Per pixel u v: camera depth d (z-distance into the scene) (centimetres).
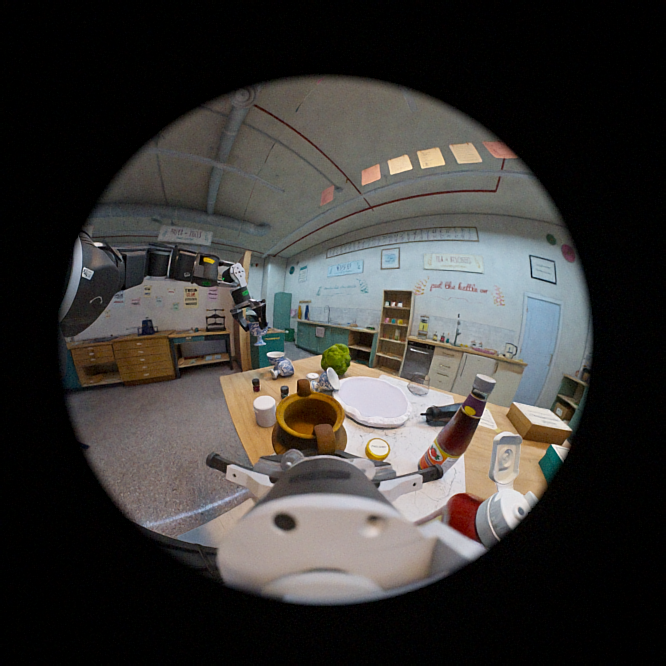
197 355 184.9
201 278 22.6
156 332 121.2
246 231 242.0
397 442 22.5
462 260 144.9
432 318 205.1
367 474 5.2
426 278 202.1
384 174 105.3
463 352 136.0
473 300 146.5
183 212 114.9
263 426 25.2
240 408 29.6
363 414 30.9
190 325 179.9
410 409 30.8
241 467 5.8
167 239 105.1
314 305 425.4
